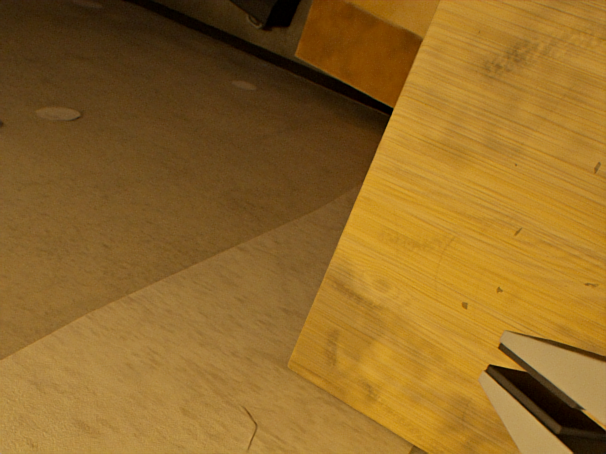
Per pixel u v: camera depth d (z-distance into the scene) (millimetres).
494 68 237
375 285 314
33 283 384
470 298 289
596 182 237
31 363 326
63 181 504
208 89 833
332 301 334
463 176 263
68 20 927
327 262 514
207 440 316
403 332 319
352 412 366
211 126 714
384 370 337
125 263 430
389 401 346
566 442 118
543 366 126
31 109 609
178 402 333
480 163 257
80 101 664
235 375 364
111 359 346
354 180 697
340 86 1052
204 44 1039
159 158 597
